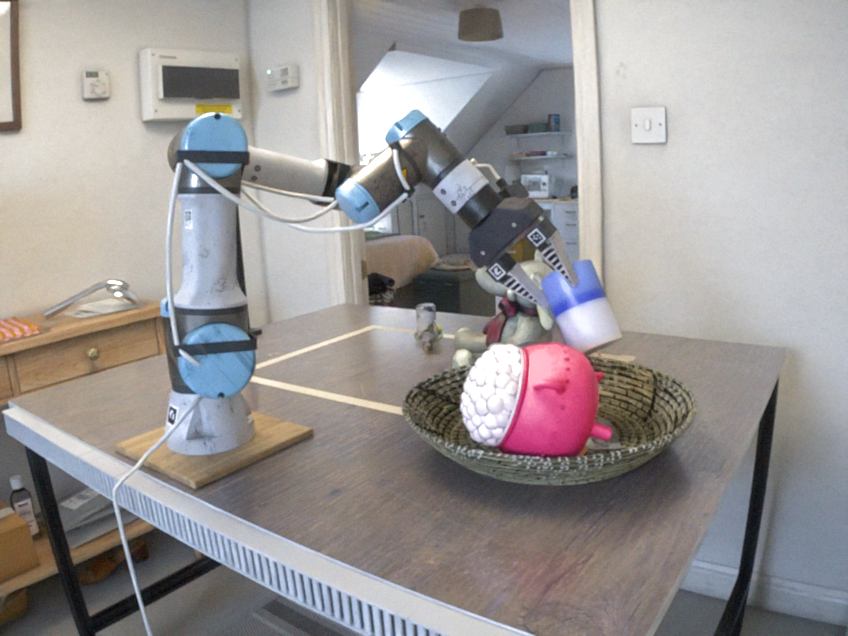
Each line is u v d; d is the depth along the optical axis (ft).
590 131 5.074
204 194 2.316
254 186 2.688
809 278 4.330
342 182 2.766
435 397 3.129
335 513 2.335
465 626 1.696
